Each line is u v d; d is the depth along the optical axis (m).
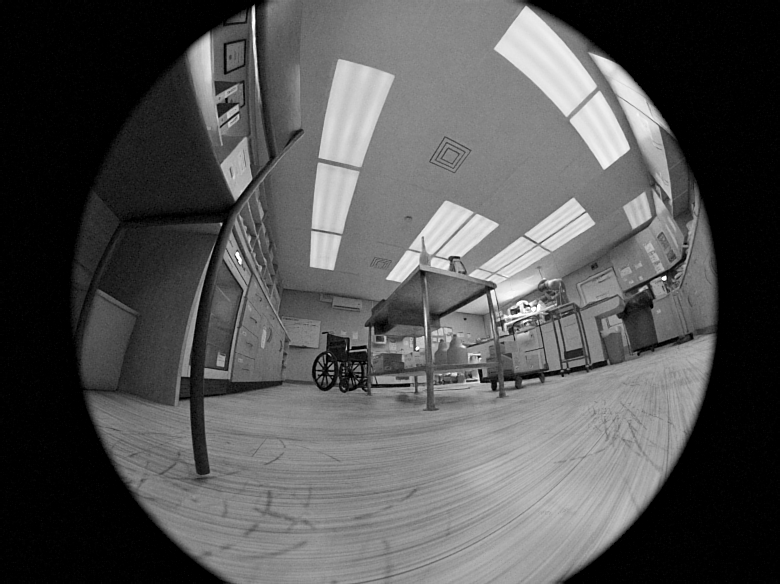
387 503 0.195
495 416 0.689
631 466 0.112
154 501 0.064
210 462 0.202
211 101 0.550
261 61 0.168
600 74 0.661
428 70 1.153
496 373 1.909
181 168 0.182
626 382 0.590
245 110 1.151
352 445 0.446
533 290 5.598
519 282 5.109
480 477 0.244
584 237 3.103
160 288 0.508
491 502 0.170
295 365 4.707
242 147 1.077
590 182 1.946
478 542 0.106
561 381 1.518
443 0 0.532
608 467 0.141
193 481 0.135
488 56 0.941
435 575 0.074
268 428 0.495
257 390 1.621
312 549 0.099
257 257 2.487
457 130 1.729
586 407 0.472
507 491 0.186
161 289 0.509
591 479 0.137
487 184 2.388
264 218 2.213
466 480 0.242
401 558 0.097
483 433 0.491
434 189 2.548
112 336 0.277
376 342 5.564
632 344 1.901
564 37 0.519
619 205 2.133
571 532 0.075
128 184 0.152
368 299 6.125
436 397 1.792
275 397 1.309
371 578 0.073
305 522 0.137
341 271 4.593
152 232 0.534
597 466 0.157
